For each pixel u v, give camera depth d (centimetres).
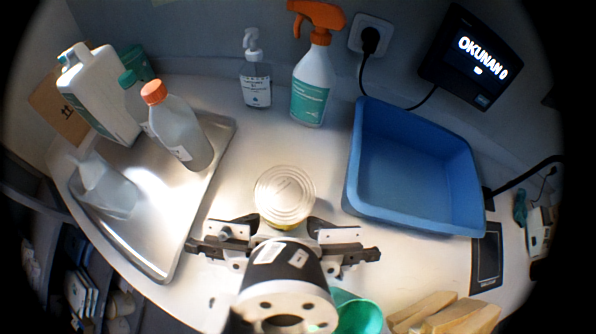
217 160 30.5
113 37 39.2
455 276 18.7
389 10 22.0
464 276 18.0
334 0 24.4
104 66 20.2
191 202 28.2
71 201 24.4
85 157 30.8
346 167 32.8
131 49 33.3
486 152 33.9
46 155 31.3
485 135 30.7
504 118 23.2
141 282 19.3
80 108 21.0
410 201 28.3
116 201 26.7
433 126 27.9
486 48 13.2
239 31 35.4
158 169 31.4
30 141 22.5
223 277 22.1
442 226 17.4
